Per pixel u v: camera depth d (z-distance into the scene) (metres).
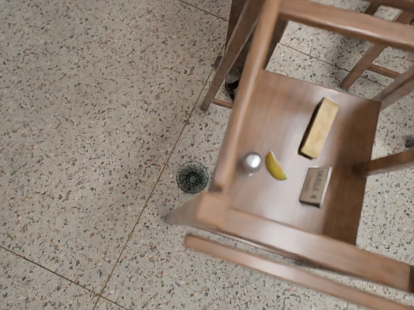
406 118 1.212
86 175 1.142
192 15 1.296
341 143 0.606
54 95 1.208
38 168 1.145
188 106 1.208
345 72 1.250
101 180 1.138
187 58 1.253
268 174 0.590
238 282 1.070
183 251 1.089
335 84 1.238
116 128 1.183
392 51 1.274
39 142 1.166
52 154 1.157
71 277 1.065
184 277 1.071
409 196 1.146
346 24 0.451
